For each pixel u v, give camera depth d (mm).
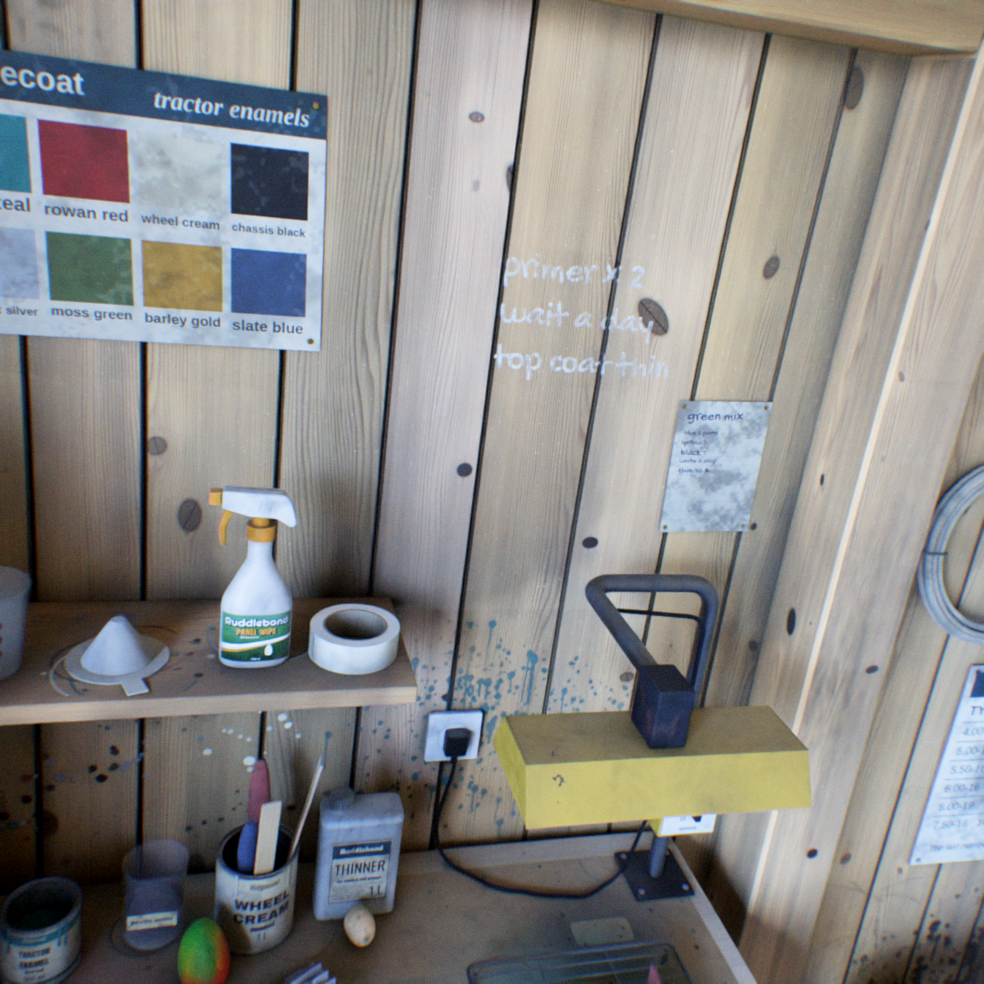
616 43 1209
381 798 1403
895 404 1344
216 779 1431
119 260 1141
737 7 1098
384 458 1322
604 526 1456
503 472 1377
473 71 1175
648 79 1240
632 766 1058
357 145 1169
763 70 1272
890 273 1332
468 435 1342
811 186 1347
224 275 1176
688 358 1392
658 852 1541
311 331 1229
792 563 1529
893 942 1984
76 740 1348
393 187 1197
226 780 1436
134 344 1182
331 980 1262
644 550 1491
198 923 1257
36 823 1376
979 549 1670
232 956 1322
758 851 1609
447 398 1314
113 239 1131
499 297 1292
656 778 1065
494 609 1456
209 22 1085
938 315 1310
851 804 1811
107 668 1124
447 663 1467
